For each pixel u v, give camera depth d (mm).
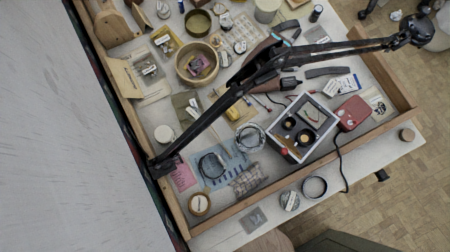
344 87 753
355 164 714
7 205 188
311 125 647
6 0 365
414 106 696
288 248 1038
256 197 644
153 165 598
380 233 1542
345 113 707
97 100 547
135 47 785
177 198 693
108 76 710
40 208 219
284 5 817
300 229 1545
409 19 673
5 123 230
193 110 701
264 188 652
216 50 784
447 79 1747
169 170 651
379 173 821
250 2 819
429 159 1635
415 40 659
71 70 480
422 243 1533
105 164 411
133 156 605
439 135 1668
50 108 325
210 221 632
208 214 685
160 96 750
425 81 1744
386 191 1593
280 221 682
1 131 220
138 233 403
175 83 762
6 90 255
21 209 199
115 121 605
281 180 653
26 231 193
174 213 636
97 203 321
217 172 707
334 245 1299
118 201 388
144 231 433
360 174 709
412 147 725
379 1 1866
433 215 1566
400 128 736
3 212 183
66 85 417
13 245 178
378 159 718
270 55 340
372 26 1828
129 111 689
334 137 722
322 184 703
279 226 1548
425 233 1545
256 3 742
